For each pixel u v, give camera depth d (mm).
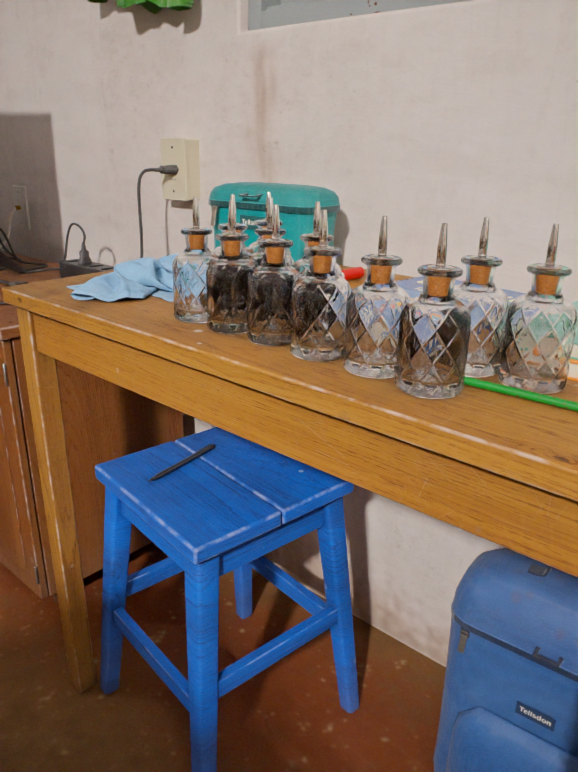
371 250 1040
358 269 936
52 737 1009
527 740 798
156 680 1126
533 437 433
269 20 1081
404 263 1005
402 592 1190
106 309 748
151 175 1362
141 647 961
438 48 878
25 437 1121
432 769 968
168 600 1328
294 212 924
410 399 495
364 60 959
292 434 575
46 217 1699
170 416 1369
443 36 869
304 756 988
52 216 1677
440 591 1128
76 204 1585
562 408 483
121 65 1335
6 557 1304
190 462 961
